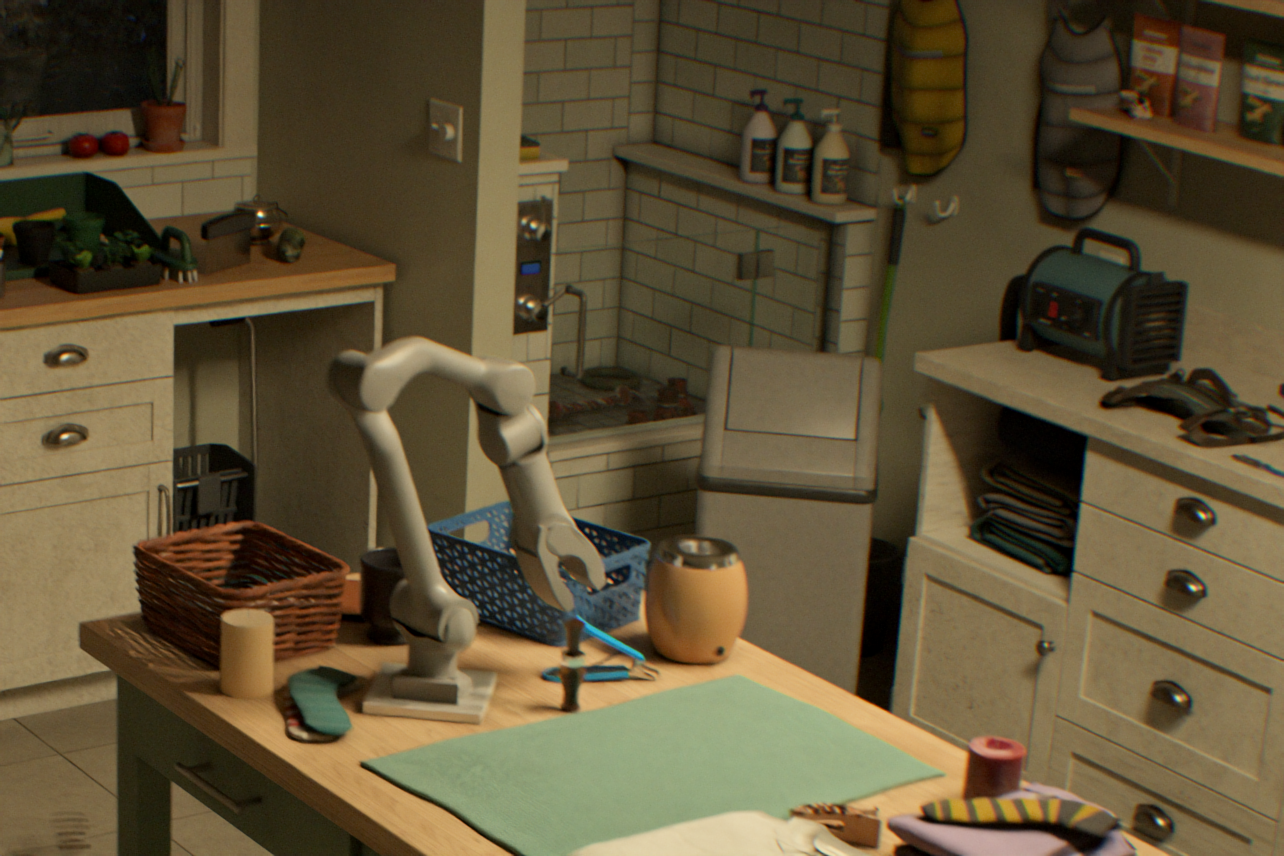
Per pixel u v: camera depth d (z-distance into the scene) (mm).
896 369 6581
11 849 5611
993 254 6230
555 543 3828
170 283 5995
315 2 6315
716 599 3957
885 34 6373
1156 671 5271
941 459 5754
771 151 6716
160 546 4103
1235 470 4968
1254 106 5348
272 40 6504
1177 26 5507
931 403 5696
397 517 3726
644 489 6464
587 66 7013
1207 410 5151
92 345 5924
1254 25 5451
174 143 6529
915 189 6406
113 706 6304
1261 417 5124
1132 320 5415
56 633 6127
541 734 3755
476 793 3576
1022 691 5601
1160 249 5795
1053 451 5581
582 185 7127
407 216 6157
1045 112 5884
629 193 7184
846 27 6482
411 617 3816
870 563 6542
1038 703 5555
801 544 5789
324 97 6357
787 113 6722
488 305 6021
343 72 6270
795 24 6633
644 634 4121
